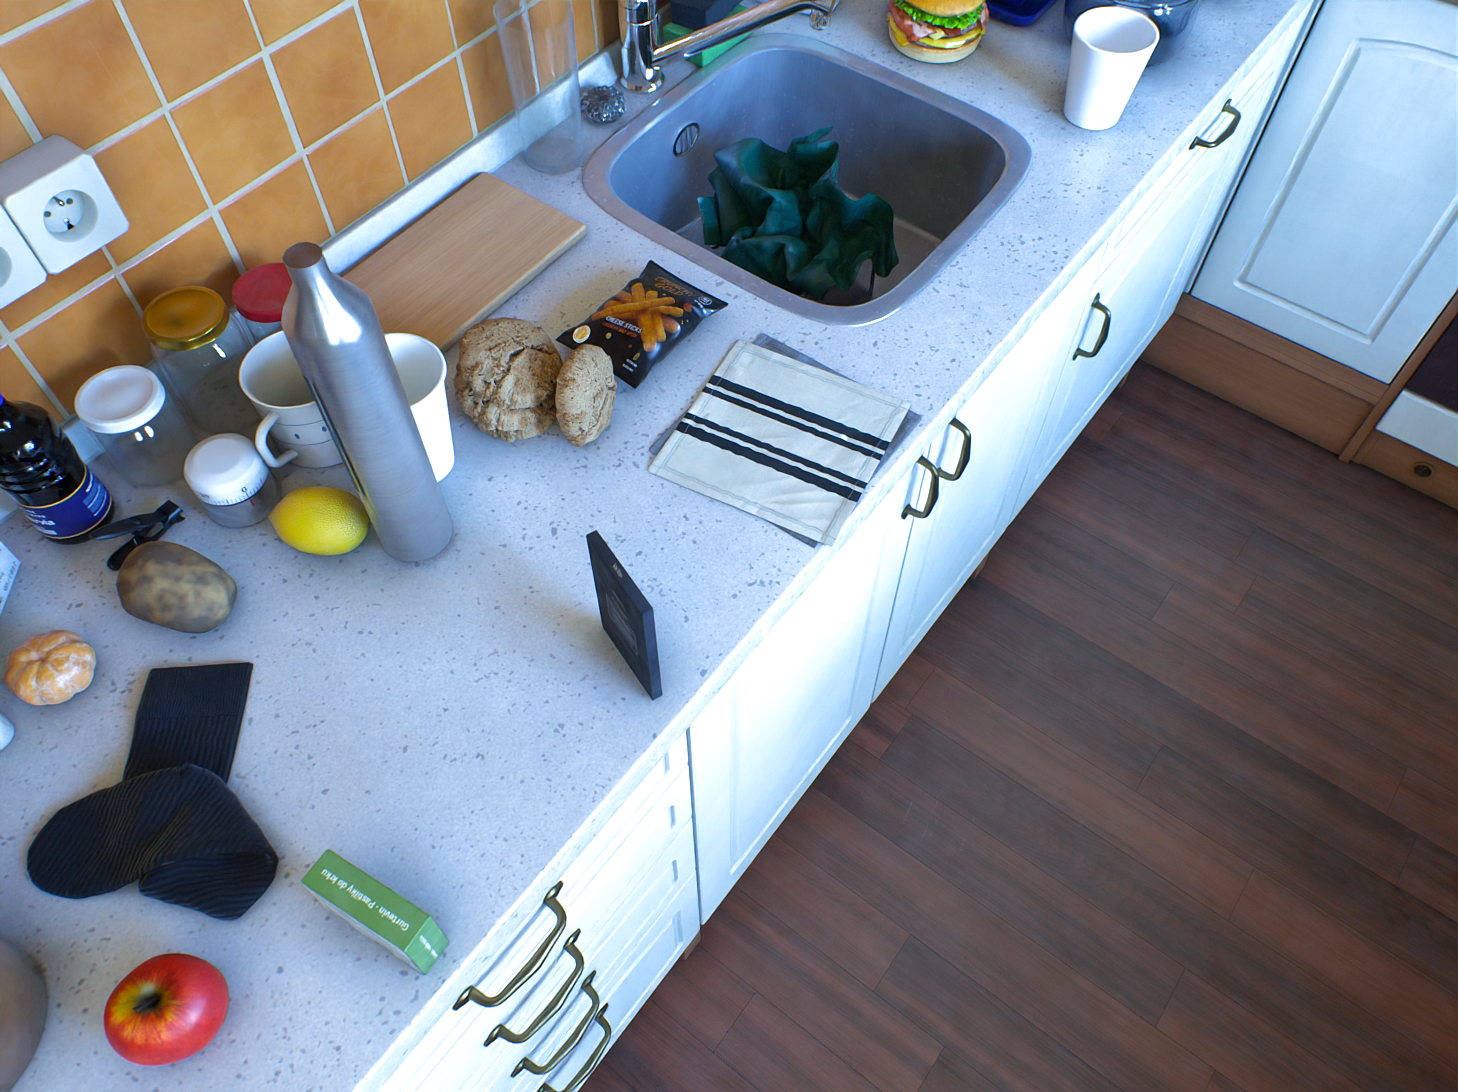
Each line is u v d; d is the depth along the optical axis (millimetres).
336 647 917
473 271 1142
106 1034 710
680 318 1077
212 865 805
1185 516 2055
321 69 1032
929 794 1755
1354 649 1905
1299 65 1708
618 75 1342
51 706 886
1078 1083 1531
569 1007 1146
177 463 1020
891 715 1829
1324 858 1705
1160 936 1639
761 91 1421
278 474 1014
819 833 1719
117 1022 703
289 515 926
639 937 1235
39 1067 744
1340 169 1773
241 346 1093
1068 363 1549
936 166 1376
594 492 1006
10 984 719
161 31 898
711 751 1087
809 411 1057
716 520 990
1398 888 1682
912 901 1663
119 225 910
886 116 1374
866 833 1720
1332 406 2072
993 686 1860
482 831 832
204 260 1035
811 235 1346
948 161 1359
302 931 792
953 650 1897
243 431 1041
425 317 1105
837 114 1417
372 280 1133
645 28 1269
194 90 945
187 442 1034
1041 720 1827
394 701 890
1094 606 1947
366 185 1143
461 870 816
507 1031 979
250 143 1012
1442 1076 1542
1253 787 1767
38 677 856
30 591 944
